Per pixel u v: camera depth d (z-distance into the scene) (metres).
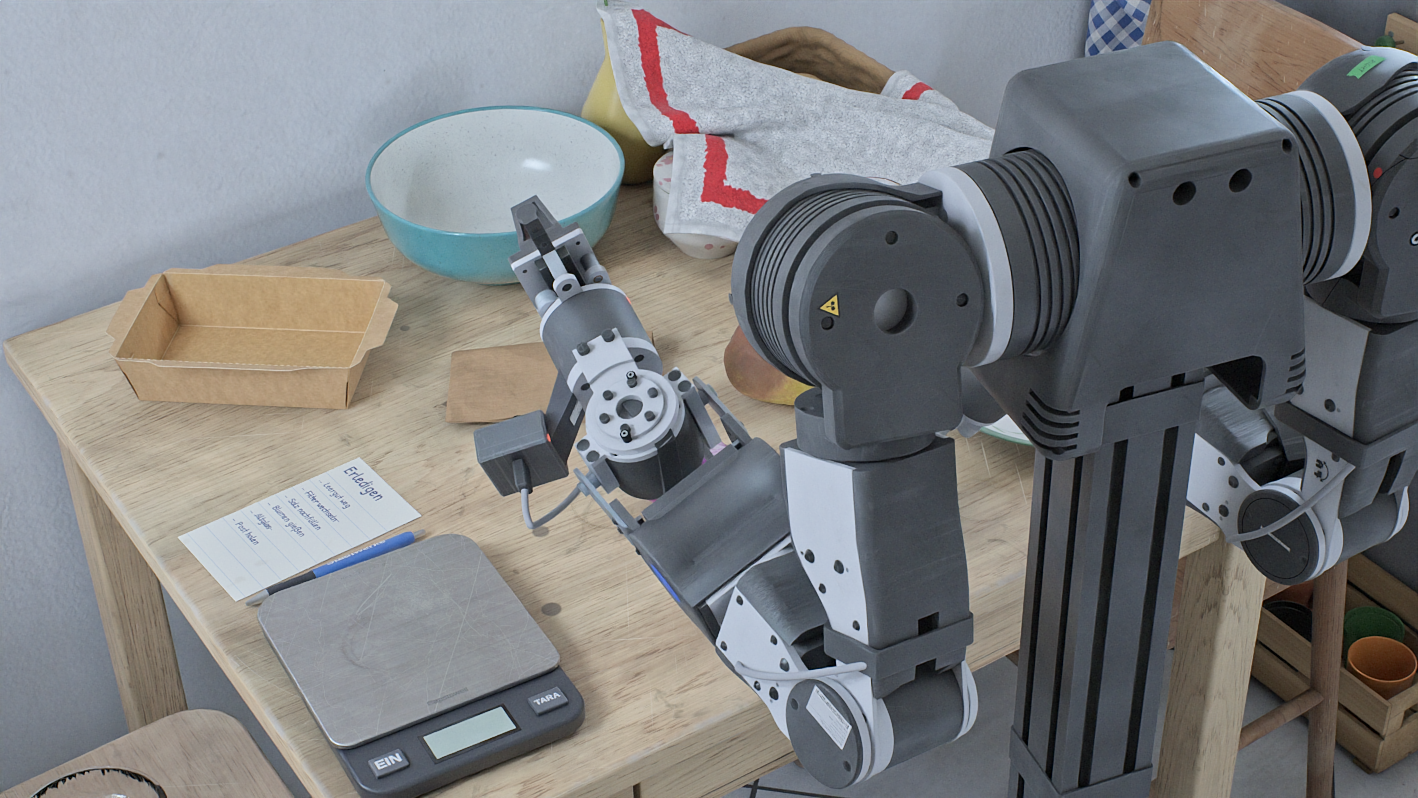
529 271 1.286
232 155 1.861
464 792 1.376
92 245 1.828
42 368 1.764
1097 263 1.034
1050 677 1.262
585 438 1.221
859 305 1.014
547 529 1.585
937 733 1.115
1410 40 2.194
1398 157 1.088
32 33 1.709
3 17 1.689
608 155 1.878
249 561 1.562
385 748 1.385
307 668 1.439
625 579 1.539
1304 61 2.010
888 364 1.027
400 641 1.459
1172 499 1.182
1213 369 1.160
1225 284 1.066
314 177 1.918
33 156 1.759
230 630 1.504
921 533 1.071
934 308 1.028
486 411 1.684
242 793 1.793
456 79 1.951
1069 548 1.202
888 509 1.056
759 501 1.172
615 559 1.556
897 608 1.065
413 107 1.940
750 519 1.169
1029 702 1.312
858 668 1.069
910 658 1.074
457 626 1.469
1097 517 1.168
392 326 1.802
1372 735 2.366
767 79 1.917
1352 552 1.247
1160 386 1.132
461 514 1.601
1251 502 1.248
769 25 2.123
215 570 1.555
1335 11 2.284
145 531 1.593
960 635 1.095
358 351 1.692
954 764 2.425
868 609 1.064
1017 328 1.048
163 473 1.648
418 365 1.756
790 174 1.860
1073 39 2.372
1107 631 1.222
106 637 1.975
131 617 1.926
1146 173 1.014
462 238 1.755
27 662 1.999
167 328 1.788
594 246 1.896
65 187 1.789
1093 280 1.039
